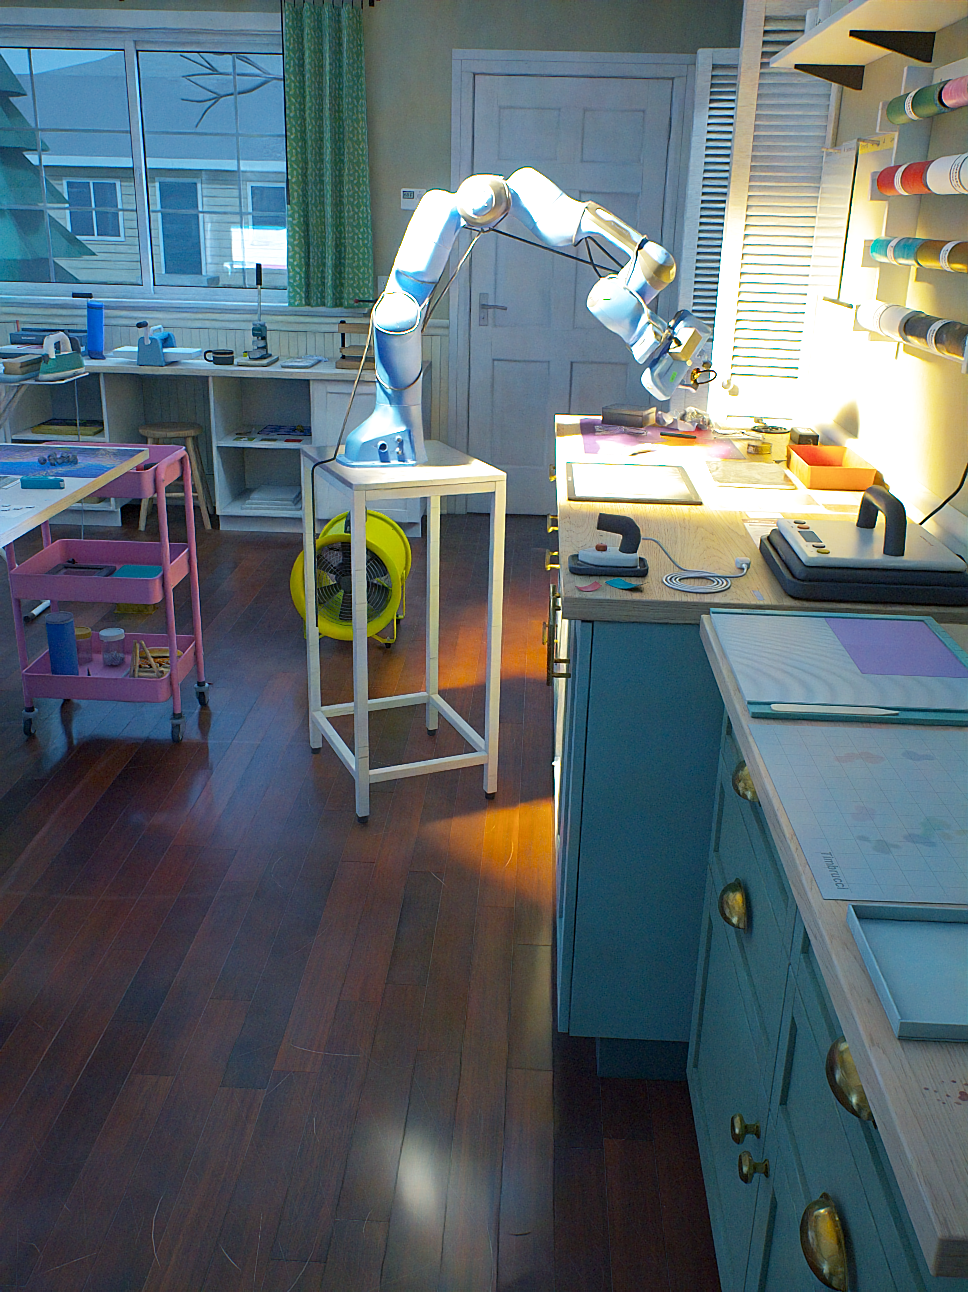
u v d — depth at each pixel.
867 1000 0.856
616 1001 2.008
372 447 2.768
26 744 3.283
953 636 1.621
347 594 4.002
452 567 5.028
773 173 3.257
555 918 2.537
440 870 2.710
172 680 3.261
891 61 2.635
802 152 3.224
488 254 5.487
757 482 2.502
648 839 1.894
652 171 5.327
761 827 1.441
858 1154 0.968
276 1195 1.806
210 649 4.024
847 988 0.870
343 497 5.377
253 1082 2.038
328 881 2.654
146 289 5.658
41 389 5.671
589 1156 1.897
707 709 1.808
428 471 2.743
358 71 5.193
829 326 3.109
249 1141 1.910
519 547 5.358
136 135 5.415
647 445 2.830
